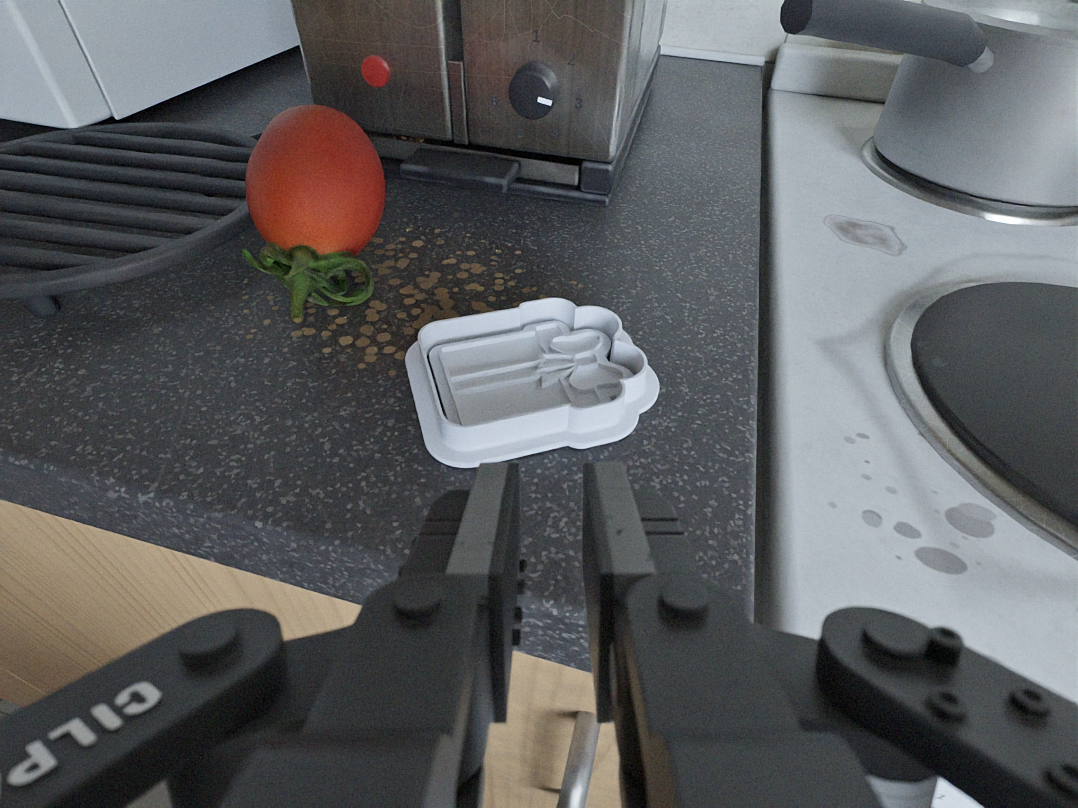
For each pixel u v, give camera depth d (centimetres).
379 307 25.0
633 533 7.5
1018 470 20.2
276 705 5.3
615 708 6.6
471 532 7.5
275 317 24.3
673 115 44.5
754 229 31.6
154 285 25.6
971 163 35.5
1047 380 23.8
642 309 25.8
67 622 34.9
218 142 34.2
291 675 5.7
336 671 5.0
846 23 23.7
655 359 23.3
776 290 29.8
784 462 21.3
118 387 21.0
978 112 34.0
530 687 21.2
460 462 18.7
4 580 31.8
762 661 5.1
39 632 39.5
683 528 17.6
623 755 6.2
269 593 21.7
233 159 32.4
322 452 19.2
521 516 17.7
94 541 23.0
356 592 18.3
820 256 32.2
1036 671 16.1
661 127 42.5
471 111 29.5
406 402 21.0
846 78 51.9
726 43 55.8
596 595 7.3
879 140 41.0
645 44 33.7
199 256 27.5
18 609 36.1
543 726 23.9
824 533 19.1
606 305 25.9
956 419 22.0
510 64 27.5
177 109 41.2
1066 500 19.3
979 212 36.4
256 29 45.2
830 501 20.0
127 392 20.8
